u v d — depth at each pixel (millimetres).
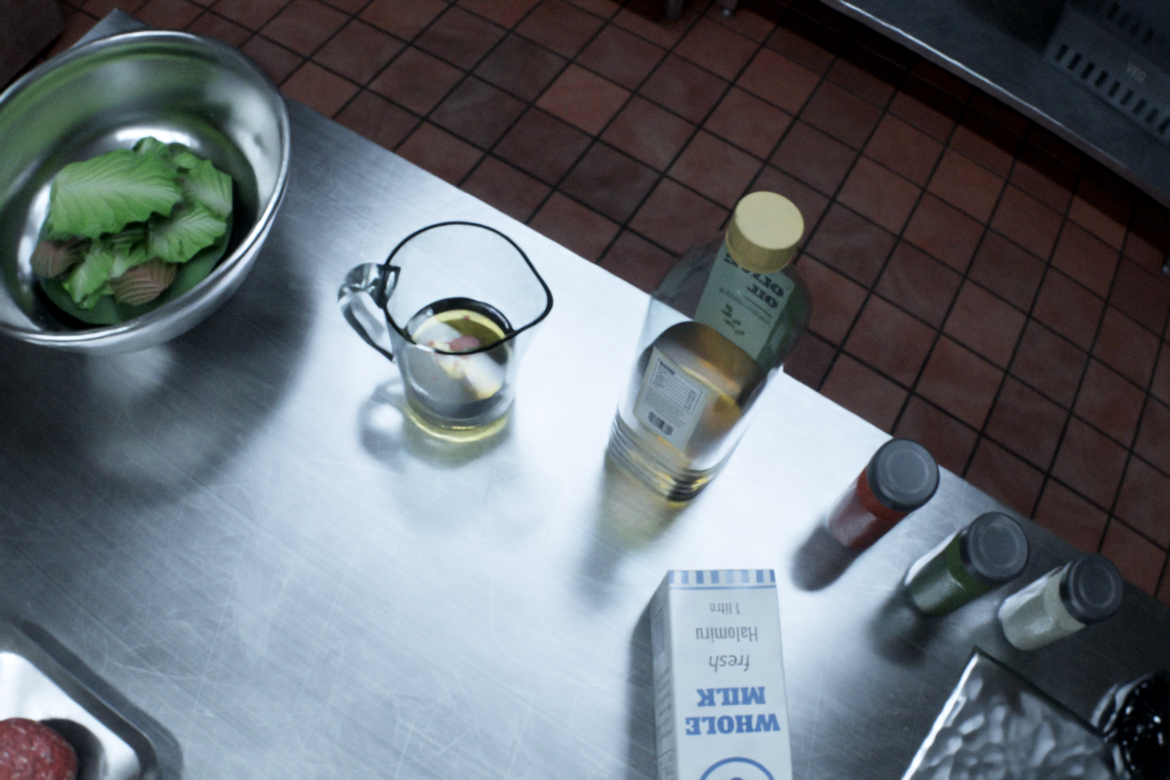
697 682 581
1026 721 657
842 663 665
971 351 1864
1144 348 1918
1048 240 2006
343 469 688
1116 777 640
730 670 586
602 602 667
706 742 565
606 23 2129
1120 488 1772
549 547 680
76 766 553
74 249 682
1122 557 1707
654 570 681
